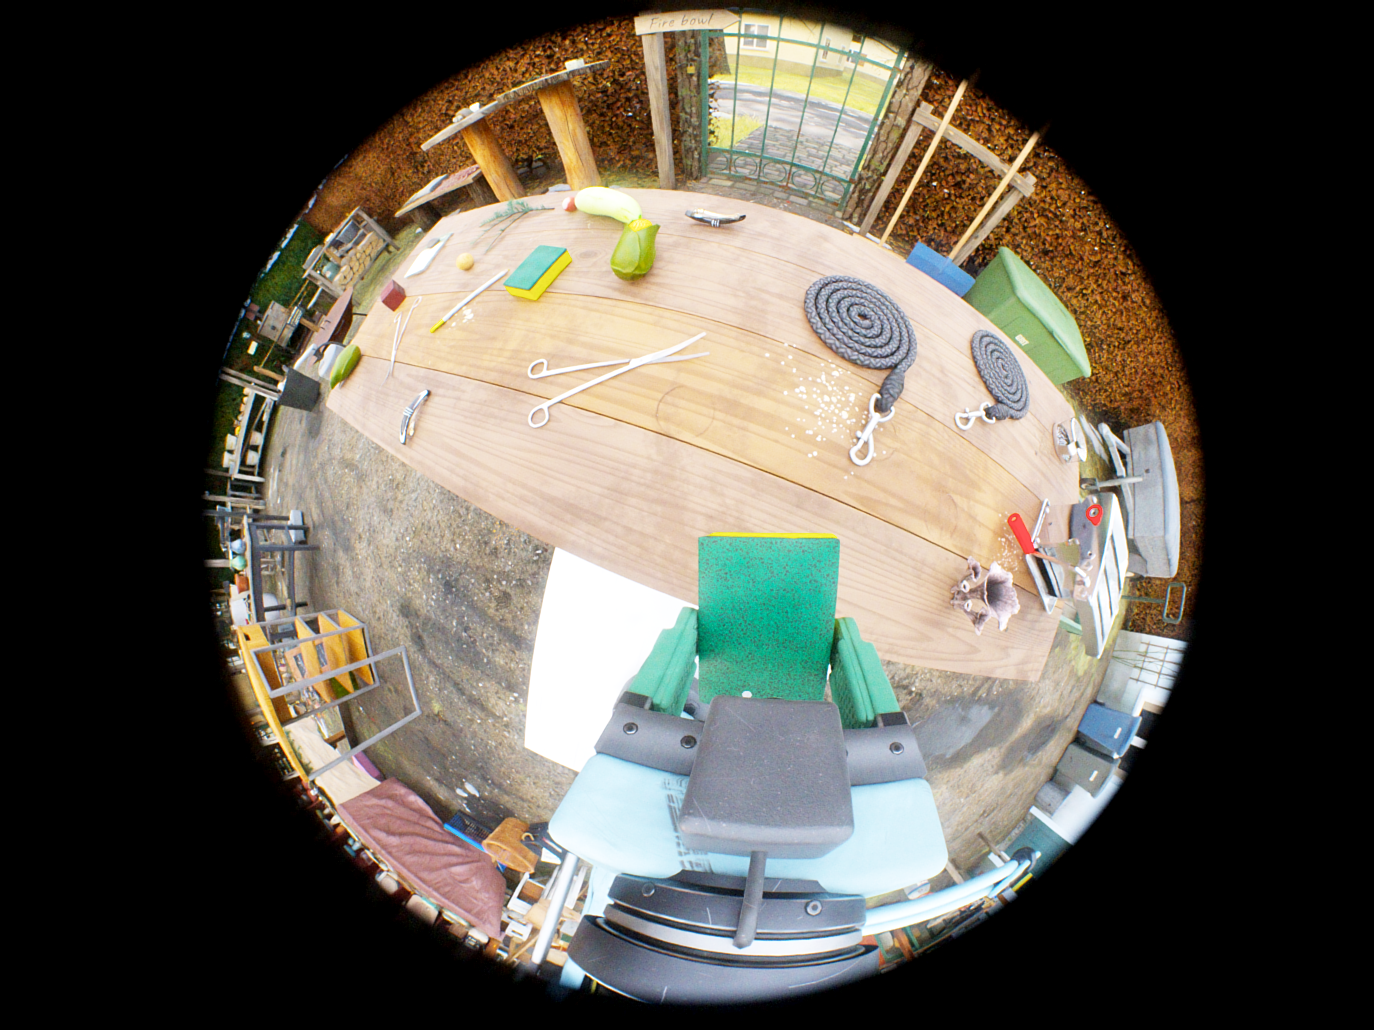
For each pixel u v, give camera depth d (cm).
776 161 95.1
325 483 110.6
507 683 102.6
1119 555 15.6
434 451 32.8
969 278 91.2
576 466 32.4
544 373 32.9
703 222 34.6
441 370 33.9
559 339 33.7
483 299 34.8
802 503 32.0
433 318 34.9
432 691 101.1
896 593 31.2
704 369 33.2
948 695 100.7
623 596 40.9
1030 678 29.3
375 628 103.2
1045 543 27.3
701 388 33.0
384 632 103.2
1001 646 30.2
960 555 31.6
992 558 31.3
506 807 94.8
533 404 33.1
